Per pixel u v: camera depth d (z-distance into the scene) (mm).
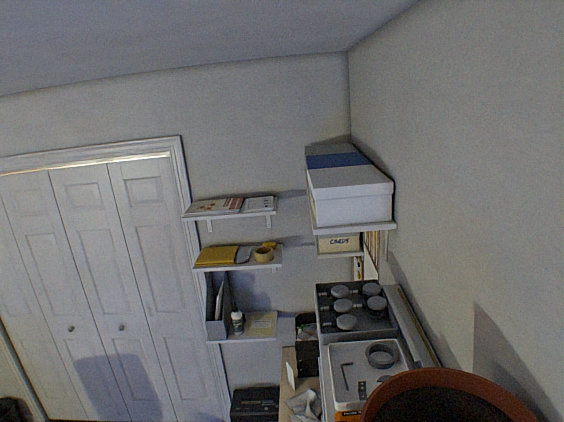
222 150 1805
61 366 2380
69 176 1899
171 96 1718
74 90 1712
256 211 1665
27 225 2008
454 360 654
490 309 510
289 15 742
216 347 2214
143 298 2156
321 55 1639
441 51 608
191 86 1700
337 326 836
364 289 952
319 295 980
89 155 1815
